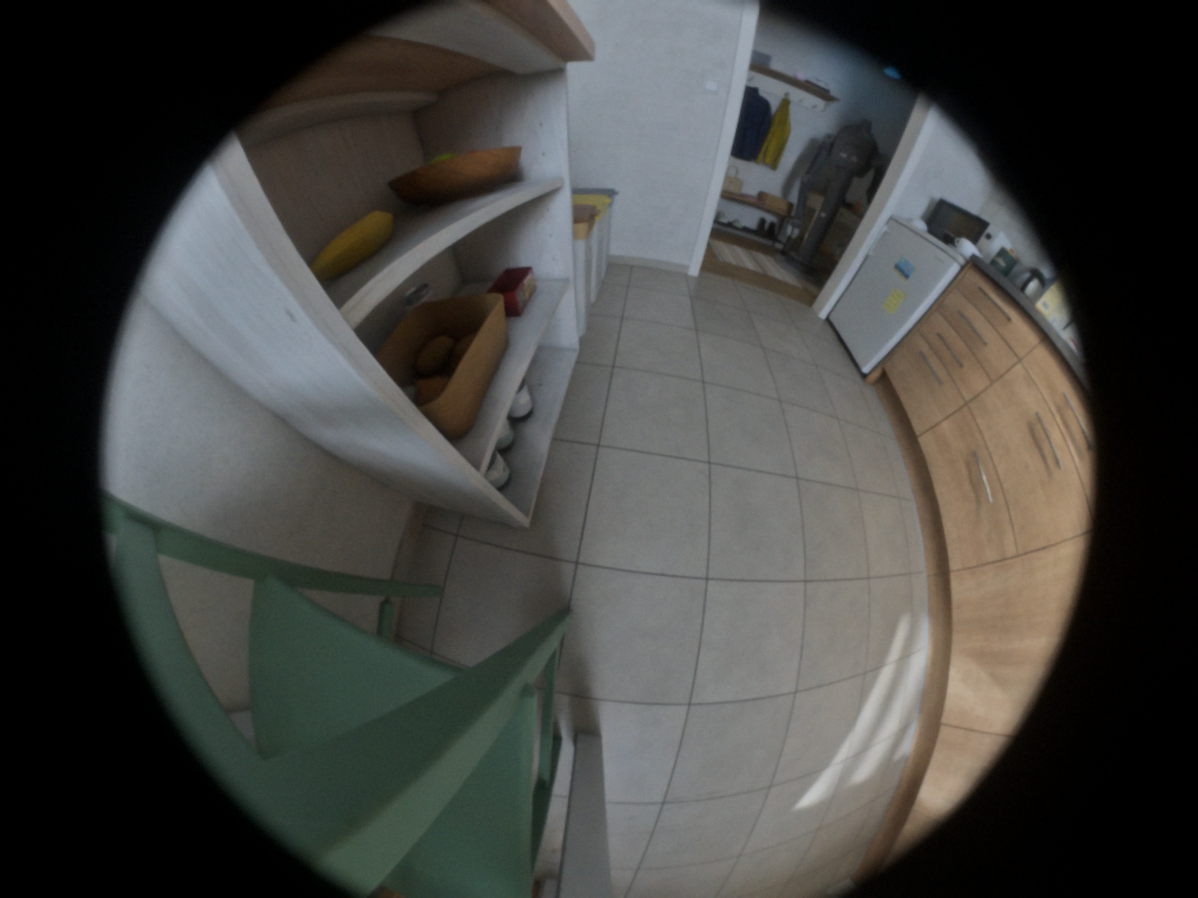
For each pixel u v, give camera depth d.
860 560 0.564
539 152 0.268
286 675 0.096
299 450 0.259
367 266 0.125
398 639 0.478
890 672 0.374
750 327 1.027
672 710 0.433
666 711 0.432
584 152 0.689
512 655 0.161
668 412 0.782
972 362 0.298
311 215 0.128
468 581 0.562
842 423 0.798
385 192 0.220
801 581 0.555
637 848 0.216
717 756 0.361
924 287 0.417
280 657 0.103
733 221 1.779
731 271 1.339
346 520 0.373
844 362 0.990
